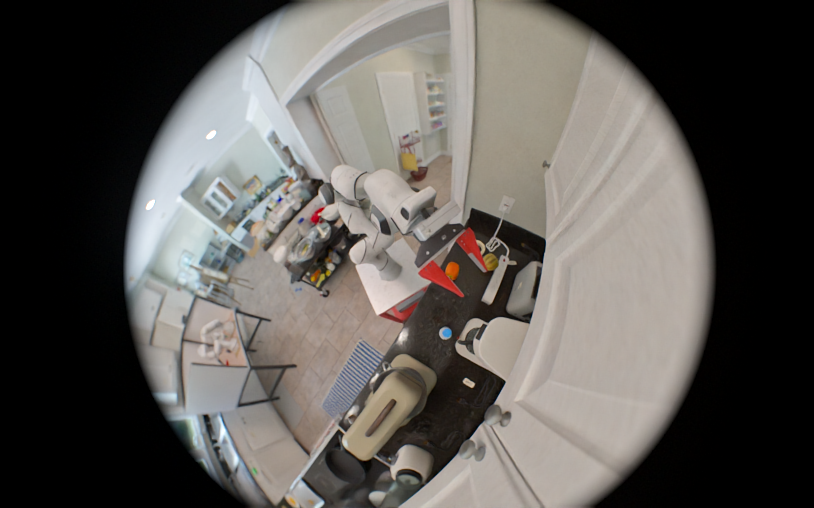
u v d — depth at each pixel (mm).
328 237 1453
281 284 2067
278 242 1362
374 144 1753
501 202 715
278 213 1314
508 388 157
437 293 754
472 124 440
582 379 61
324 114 886
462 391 519
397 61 944
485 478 53
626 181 53
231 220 2106
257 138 1469
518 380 149
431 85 1558
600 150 89
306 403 1144
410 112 1858
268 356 1455
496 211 791
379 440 230
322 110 841
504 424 105
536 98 223
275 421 831
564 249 184
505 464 58
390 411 274
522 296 526
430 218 221
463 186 758
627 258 57
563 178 235
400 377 348
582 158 146
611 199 81
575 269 141
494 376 527
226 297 2052
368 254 682
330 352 1477
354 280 1901
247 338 1562
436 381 543
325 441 404
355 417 295
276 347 1527
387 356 635
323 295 1747
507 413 116
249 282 2276
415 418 478
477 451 94
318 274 1707
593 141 102
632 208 51
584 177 142
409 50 862
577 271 135
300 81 359
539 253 774
